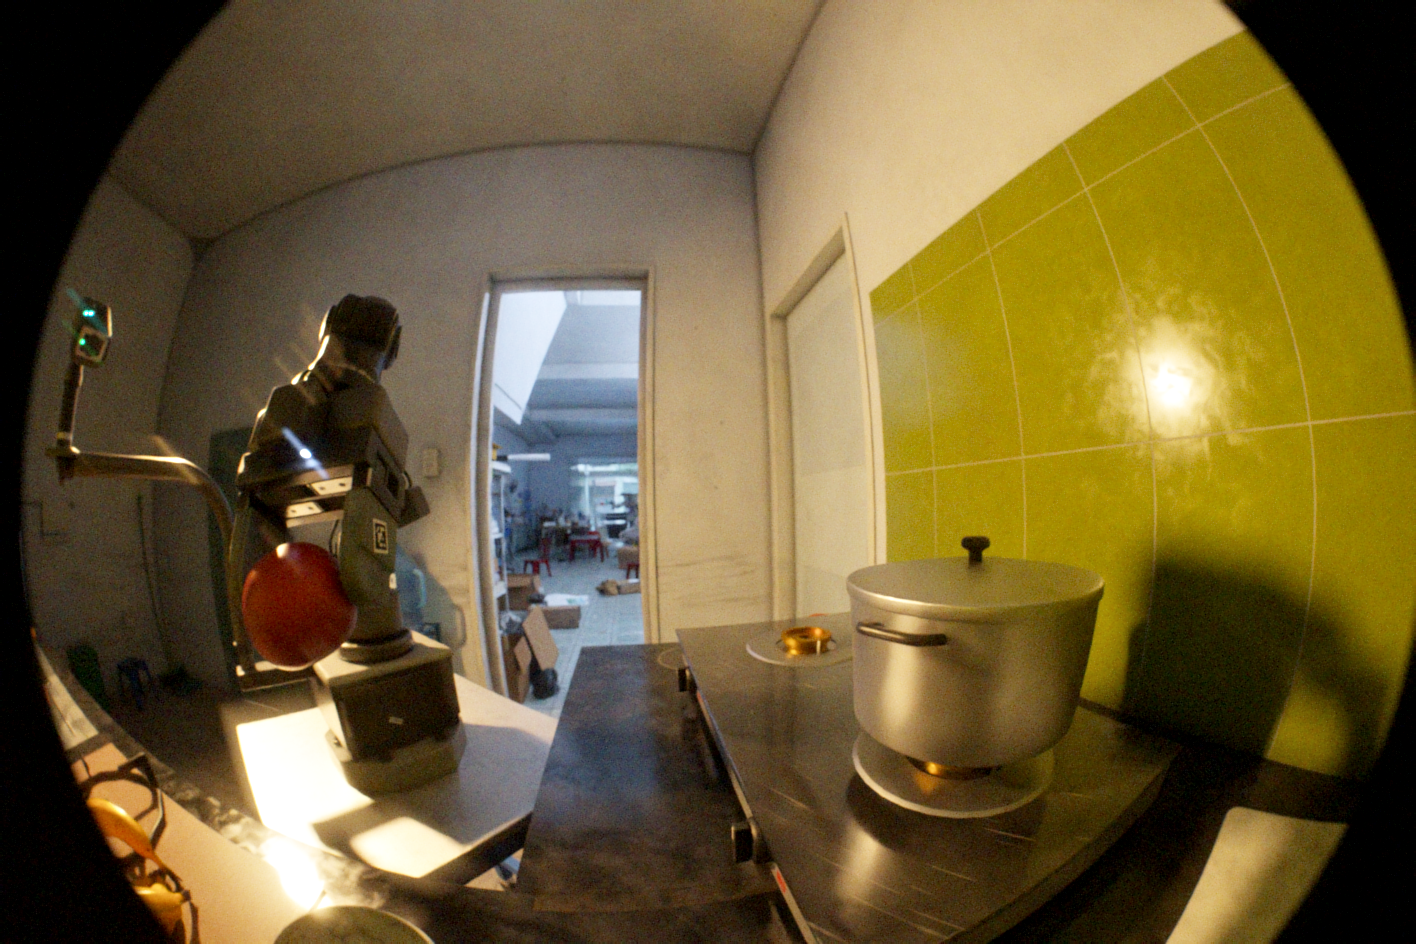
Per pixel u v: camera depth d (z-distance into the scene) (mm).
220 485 1268
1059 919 139
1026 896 142
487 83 1191
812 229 1379
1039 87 367
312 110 793
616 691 667
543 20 909
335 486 160
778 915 222
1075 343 483
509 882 788
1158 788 189
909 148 775
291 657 108
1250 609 215
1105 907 125
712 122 1734
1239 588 236
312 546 137
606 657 835
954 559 328
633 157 1855
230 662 1234
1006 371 637
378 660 430
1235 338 220
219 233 1097
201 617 1193
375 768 367
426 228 1609
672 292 1898
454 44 874
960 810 227
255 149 743
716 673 555
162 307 843
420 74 965
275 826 205
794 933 201
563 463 14567
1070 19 208
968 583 255
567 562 8654
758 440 1977
